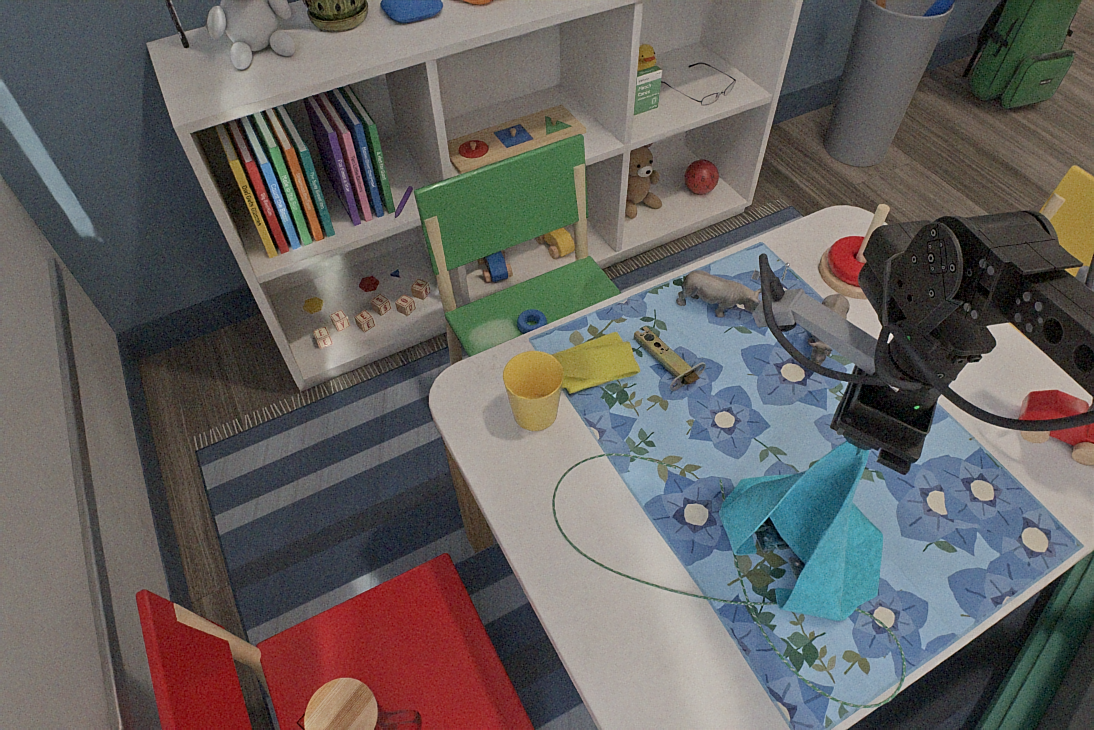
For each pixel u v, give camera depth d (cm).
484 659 96.5
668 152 201.7
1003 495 84.9
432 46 116.1
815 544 76.9
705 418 93.1
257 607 129.7
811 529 77.3
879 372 54.8
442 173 135.0
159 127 132.8
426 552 135.7
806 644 75.1
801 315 60.3
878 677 72.7
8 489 74.0
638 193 182.1
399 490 144.0
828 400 94.3
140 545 118.6
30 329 98.9
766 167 205.7
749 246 112.7
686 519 84.5
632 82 141.1
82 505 90.0
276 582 132.6
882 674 72.9
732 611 77.6
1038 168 203.5
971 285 46.2
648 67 167.1
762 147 174.6
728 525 80.6
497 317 134.6
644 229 182.0
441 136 128.9
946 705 115.9
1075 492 84.9
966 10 224.3
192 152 108.4
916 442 57.8
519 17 121.4
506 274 169.5
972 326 52.9
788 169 205.0
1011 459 88.0
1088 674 96.0
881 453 59.5
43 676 65.2
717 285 100.4
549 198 130.6
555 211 133.1
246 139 141.1
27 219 129.8
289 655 97.3
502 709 92.4
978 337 52.2
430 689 94.2
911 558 80.5
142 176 137.8
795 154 209.3
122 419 138.5
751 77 167.3
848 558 80.5
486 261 170.5
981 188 198.2
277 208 127.2
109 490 115.3
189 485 146.4
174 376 164.2
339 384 161.2
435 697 93.6
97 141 129.0
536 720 116.9
